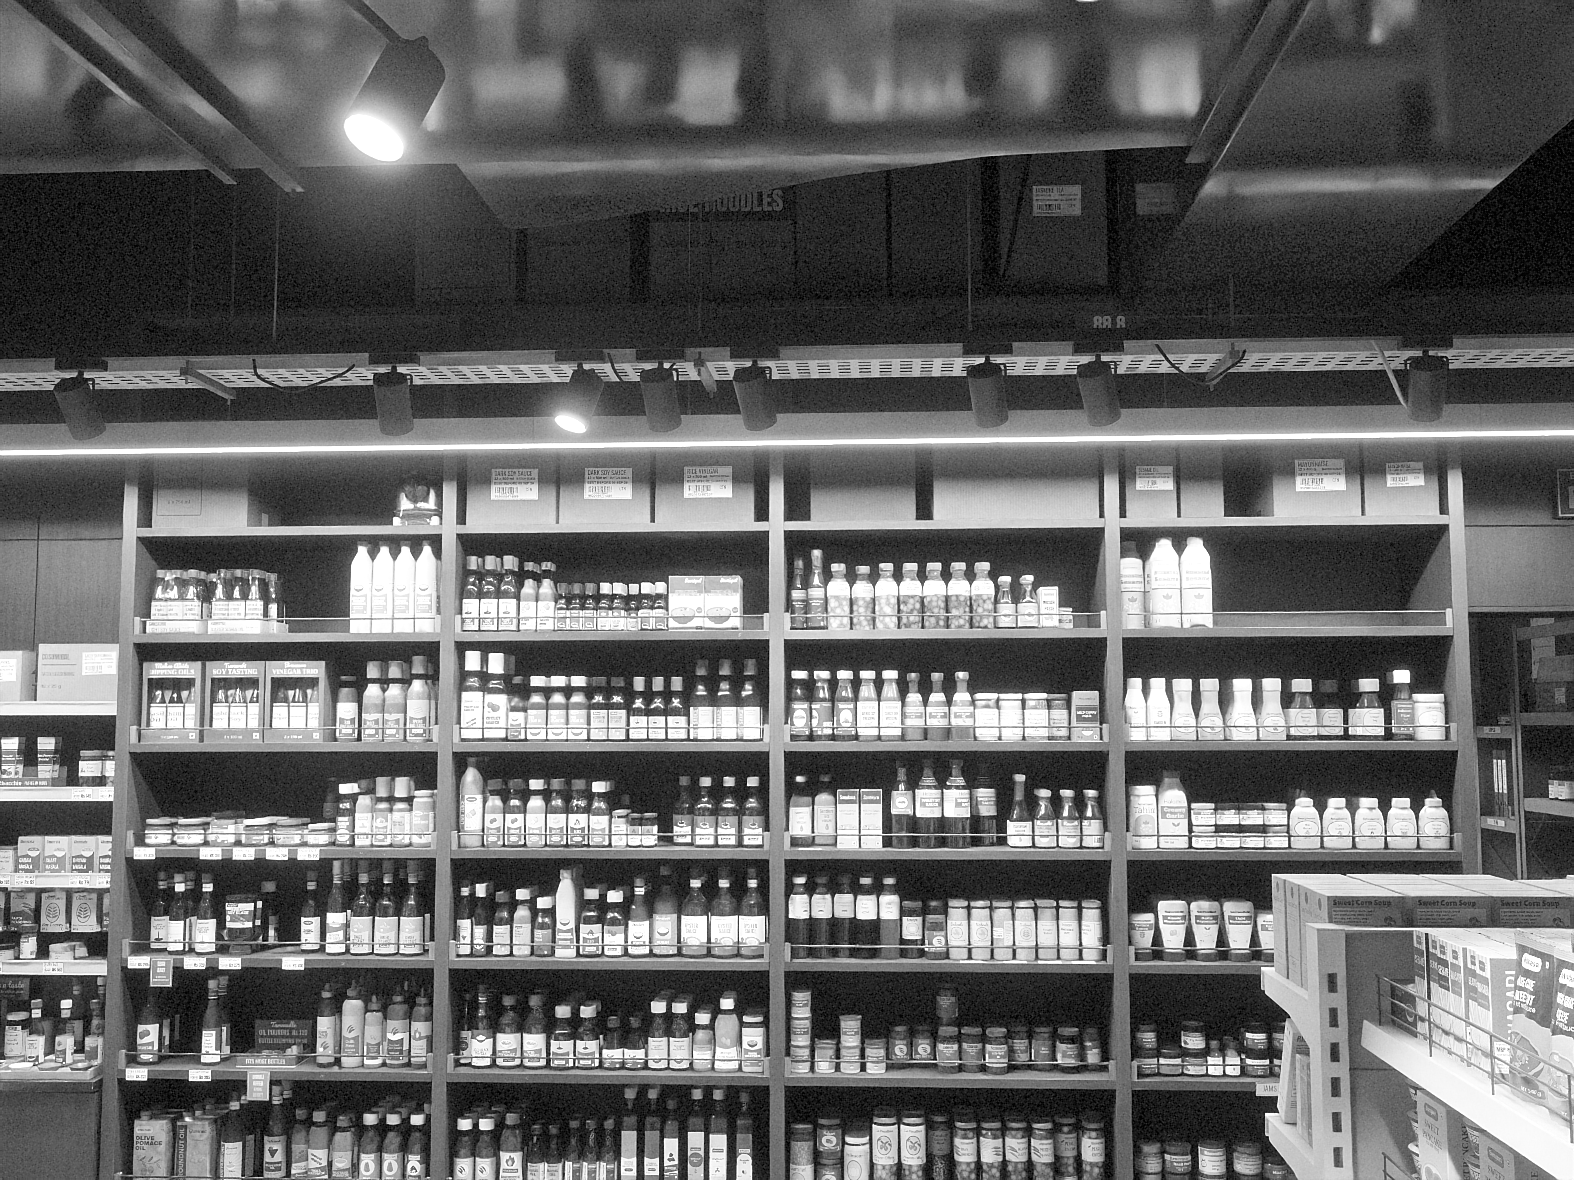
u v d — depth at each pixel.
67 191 4.934
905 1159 4.157
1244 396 4.641
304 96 2.679
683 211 4.418
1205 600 4.235
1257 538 4.494
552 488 4.359
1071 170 4.353
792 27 2.418
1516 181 4.663
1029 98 2.694
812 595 4.317
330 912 4.305
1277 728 4.192
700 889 4.279
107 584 4.811
